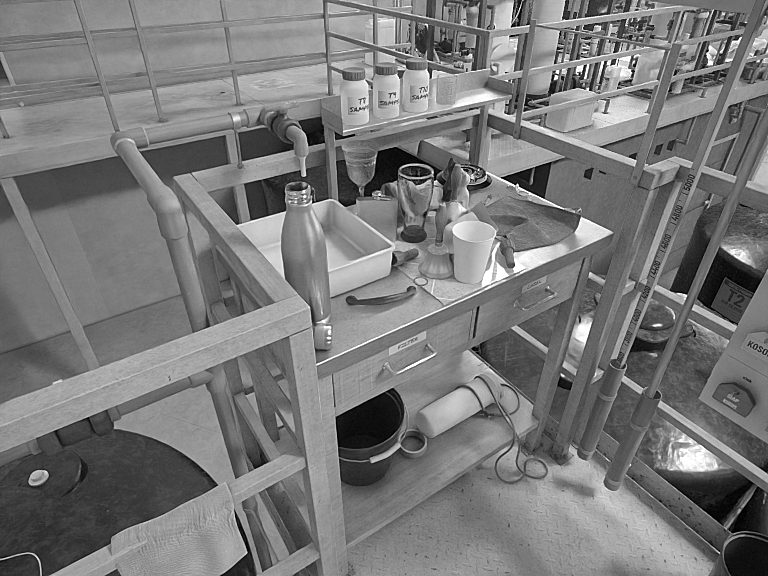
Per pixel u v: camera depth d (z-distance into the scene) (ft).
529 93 15.174
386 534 5.038
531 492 5.409
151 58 18.108
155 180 2.630
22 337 20.344
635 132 16.162
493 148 13.627
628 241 4.081
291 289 2.548
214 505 2.775
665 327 9.610
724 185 3.651
